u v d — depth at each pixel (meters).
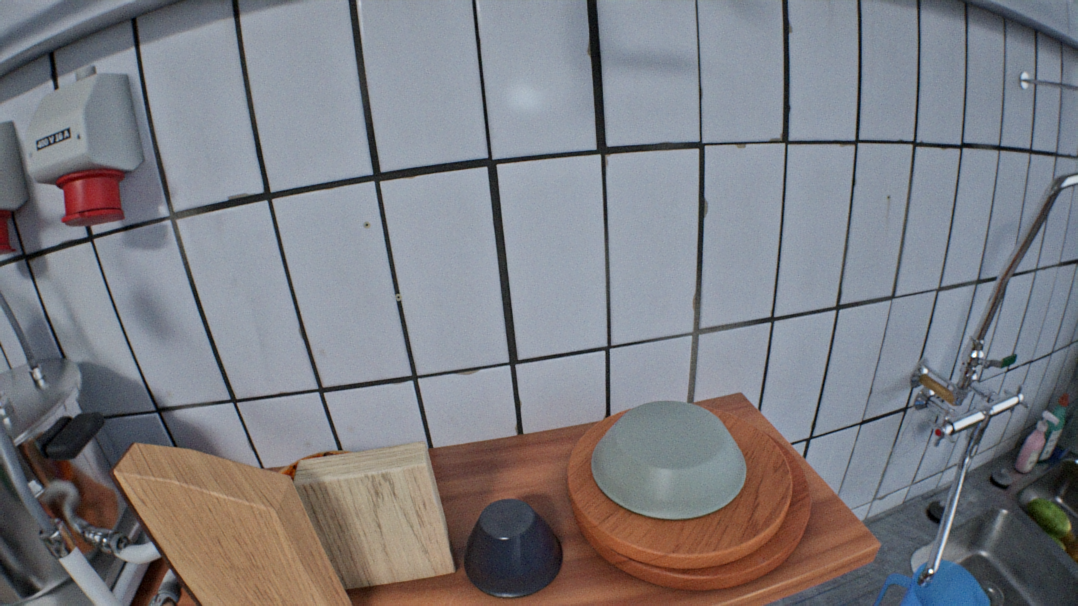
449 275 0.570
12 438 0.326
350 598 0.440
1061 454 0.894
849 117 0.559
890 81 0.545
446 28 0.461
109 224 0.474
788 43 0.513
